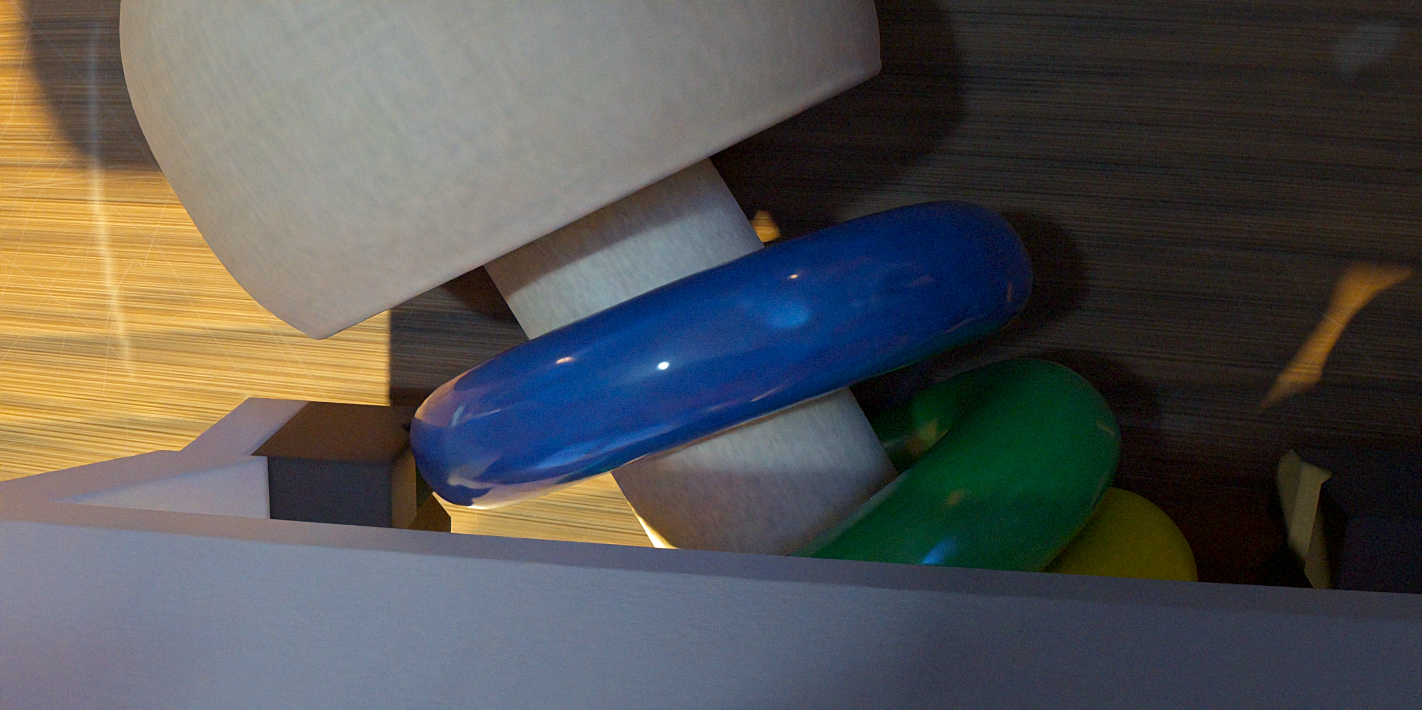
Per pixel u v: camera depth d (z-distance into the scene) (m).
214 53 0.090
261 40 0.087
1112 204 0.103
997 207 0.107
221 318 0.142
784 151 0.114
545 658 0.055
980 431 0.085
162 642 0.060
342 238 0.089
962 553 0.080
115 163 0.143
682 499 0.096
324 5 0.084
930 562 0.081
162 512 0.076
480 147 0.082
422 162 0.084
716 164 0.117
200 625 0.061
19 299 0.152
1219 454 0.103
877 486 0.093
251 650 0.058
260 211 0.093
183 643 0.060
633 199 0.093
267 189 0.091
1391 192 0.093
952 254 0.082
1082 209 0.104
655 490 0.097
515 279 0.099
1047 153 0.104
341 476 0.106
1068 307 0.106
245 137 0.090
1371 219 0.094
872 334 0.081
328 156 0.087
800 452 0.092
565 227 0.095
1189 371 0.103
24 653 0.060
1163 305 0.103
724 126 0.081
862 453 0.093
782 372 0.082
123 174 0.143
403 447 0.108
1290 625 0.050
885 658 0.052
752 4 0.080
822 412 0.093
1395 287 0.094
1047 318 0.107
